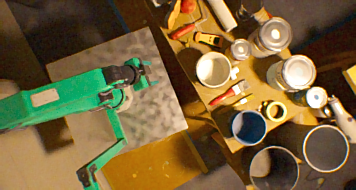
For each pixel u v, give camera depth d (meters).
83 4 1.856
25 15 1.840
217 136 1.669
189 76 1.045
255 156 1.051
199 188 1.810
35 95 0.507
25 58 1.818
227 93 1.032
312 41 1.890
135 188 1.796
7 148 1.047
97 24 1.851
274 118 1.008
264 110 1.038
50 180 1.203
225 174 1.820
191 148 1.822
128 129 1.018
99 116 1.018
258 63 1.056
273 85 1.021
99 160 0.600
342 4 1.913
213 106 1.042
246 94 1.048
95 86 0.540
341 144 1.031
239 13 1.022
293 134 1.118
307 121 1.302
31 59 1.819
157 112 1.025
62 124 1.643
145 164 1.807
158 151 1.815
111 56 1.032
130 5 1.865
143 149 1.812
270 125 1.044
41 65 1.824
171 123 1.024
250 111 0.923
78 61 1.027
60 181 1.276
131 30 1.855
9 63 1.813
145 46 1.038
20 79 1.809
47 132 1.414
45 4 1.848
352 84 1.125
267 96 1.050
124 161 1.804
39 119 0.587
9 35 1.823
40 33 1.836
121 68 0.587
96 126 1.015
